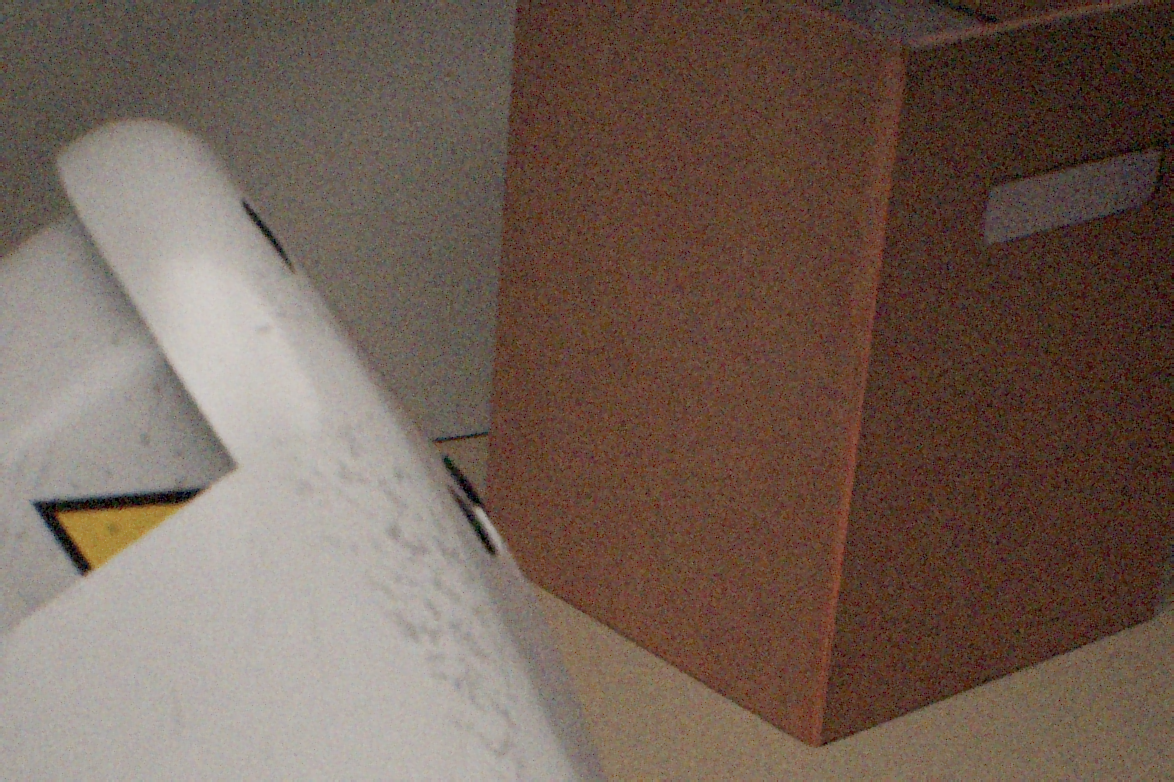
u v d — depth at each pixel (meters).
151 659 0.318
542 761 0.328
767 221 0.974
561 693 0.354
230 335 0.327
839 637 1.012
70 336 0.338
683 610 1.061
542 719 0.332
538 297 1.073
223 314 0.328
